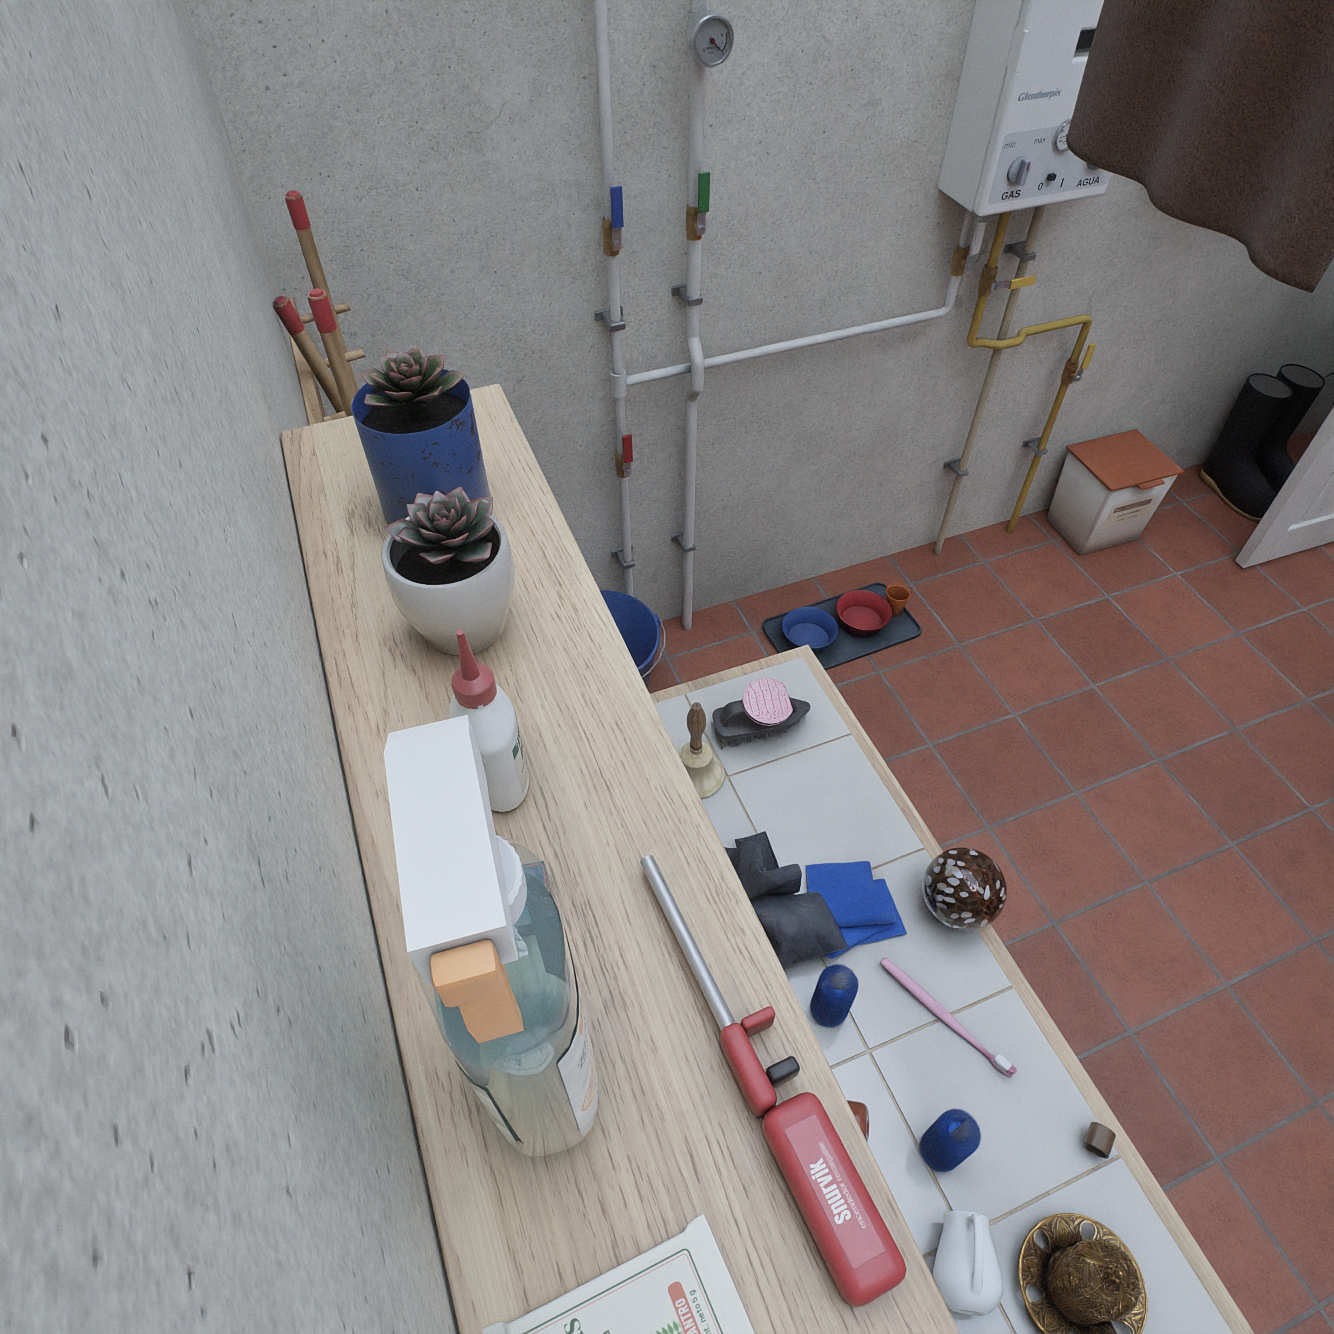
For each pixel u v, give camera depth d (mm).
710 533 2301
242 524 474
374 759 563
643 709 588
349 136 1359
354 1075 348
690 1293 383
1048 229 1995
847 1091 996
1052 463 2630
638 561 2276
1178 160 880
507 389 1782
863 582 2578
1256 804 2106
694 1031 457
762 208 1704
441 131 1403
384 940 487
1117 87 926
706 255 1732
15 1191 124
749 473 2199
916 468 2418
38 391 229
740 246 1745
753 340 1918
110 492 265
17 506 195
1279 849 2029
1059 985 1832
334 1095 309
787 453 2198
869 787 1251
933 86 1651
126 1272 145
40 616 191
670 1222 402
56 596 203
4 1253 117
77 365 268
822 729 1314
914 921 1125
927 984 1073
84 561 227
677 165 1583
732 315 1853
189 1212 174
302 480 739
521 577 666
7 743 161
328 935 380
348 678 605
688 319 1761
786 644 2420
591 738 574
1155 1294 871
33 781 166
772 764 1275
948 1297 834
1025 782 2147
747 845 1121
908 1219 915
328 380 1286
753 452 2153
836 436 2218
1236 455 2730
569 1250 395
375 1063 393
